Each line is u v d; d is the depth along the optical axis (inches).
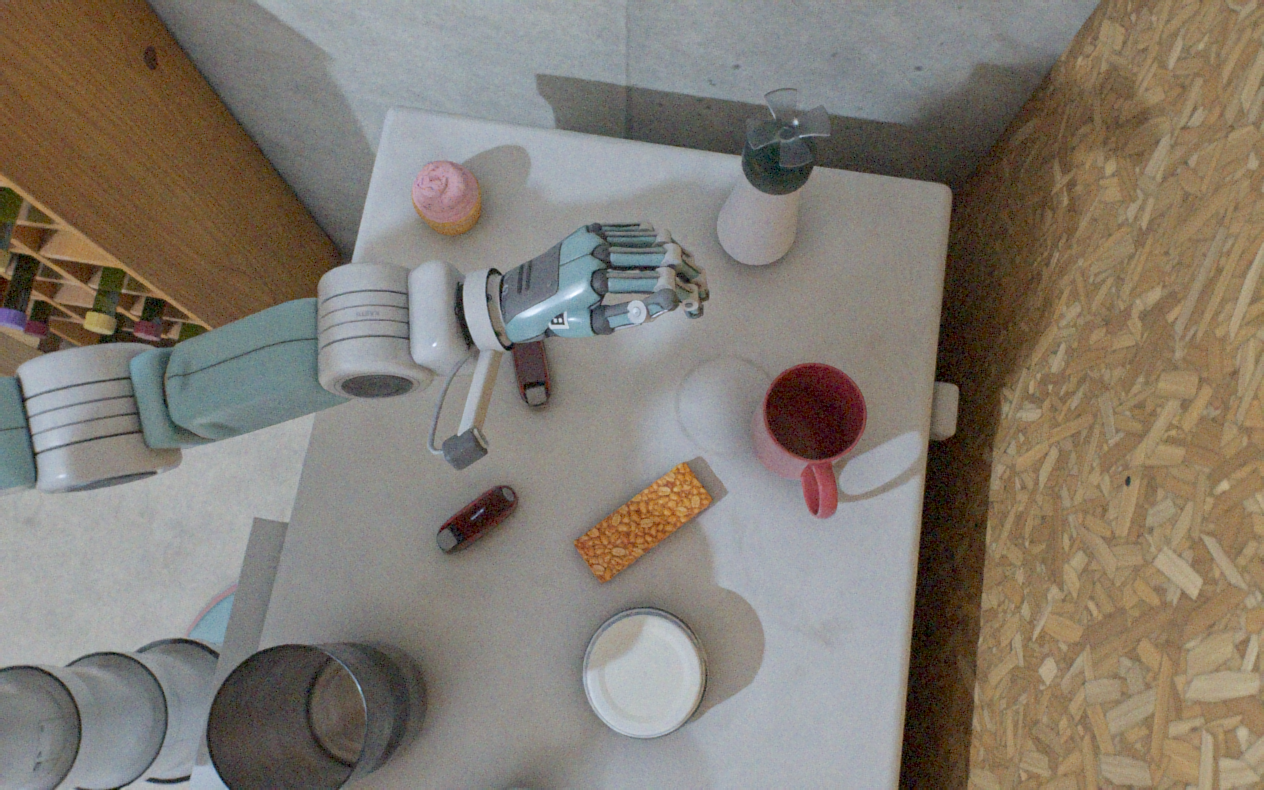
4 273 49.23
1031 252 36.45
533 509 33.97
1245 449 21.12
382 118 50.31
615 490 34.12
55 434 22.18
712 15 37.70
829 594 33.32
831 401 33.89
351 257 71.60
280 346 20.92
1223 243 23.29
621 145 37.13
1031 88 39.05
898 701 32.59
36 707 32.16
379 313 19.85
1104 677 25.85
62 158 38.67
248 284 57.10
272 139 54.94
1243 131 23.06
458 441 19.24
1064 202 33.98
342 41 43.80
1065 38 35.74
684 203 36.57
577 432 34.59
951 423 35.68
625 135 47.80
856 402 31.52
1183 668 22.16
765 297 35.73
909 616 33.26
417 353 19.72
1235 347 22.12
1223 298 22.94
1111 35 32.02
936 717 39.02
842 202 36.57
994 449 37.03
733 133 45.99
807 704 32.51
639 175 36.83
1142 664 24.01
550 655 32.86
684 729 32.34
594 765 32.09
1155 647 23.53
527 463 34.34
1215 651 21.01
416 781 31.98
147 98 43.98
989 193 42.87
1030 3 34.23
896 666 32.79
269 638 33.04
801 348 35.29
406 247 36.18
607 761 32.11
